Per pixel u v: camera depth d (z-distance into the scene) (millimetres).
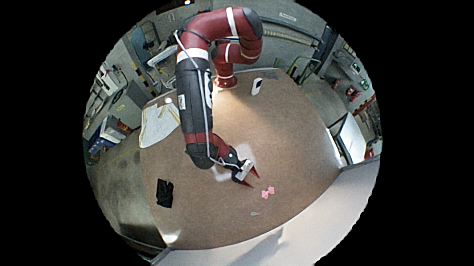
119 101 874
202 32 162
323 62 1922
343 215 180
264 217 487
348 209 181
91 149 875
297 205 502
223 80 763
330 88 2331
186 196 529
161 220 445
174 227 438
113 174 1225
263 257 232
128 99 972
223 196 539
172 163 599
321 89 2212
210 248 395
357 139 763
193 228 451
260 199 531
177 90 214
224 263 240
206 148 263
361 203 123
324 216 288
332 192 430
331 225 192
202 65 201
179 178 567
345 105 2091
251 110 746
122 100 904
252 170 499
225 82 780
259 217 489
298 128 701
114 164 1316
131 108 1137
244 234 445
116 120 1245
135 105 1146
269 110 750
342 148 789
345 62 1254
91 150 889
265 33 1059
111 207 868
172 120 709
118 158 1381
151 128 686
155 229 969
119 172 1271
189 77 196
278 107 765
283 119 725
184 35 157
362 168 305
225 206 517
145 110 752
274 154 630
